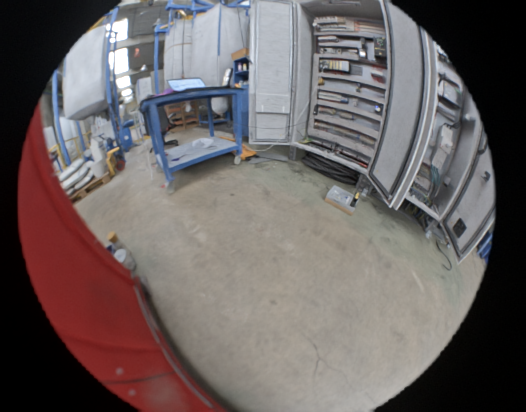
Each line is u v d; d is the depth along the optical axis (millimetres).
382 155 855
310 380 219
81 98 693
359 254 709
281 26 711
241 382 235
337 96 1208
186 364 267
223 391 188
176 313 457
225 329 434
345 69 909
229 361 315
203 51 1539
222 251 762
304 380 225
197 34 1305
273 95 1241
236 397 168
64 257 93
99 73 732
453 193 390
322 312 480
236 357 333
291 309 511
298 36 785
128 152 2682
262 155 1817
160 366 147
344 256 713
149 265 631
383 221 915
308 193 1209
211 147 1447
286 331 429
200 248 767
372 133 1115
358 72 885
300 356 326
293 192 1215
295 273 659
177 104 3546
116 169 1820
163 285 557
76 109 721
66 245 114
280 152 2001
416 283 427
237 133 1418
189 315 463
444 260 422
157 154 1414
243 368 292
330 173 1404
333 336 374
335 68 979
